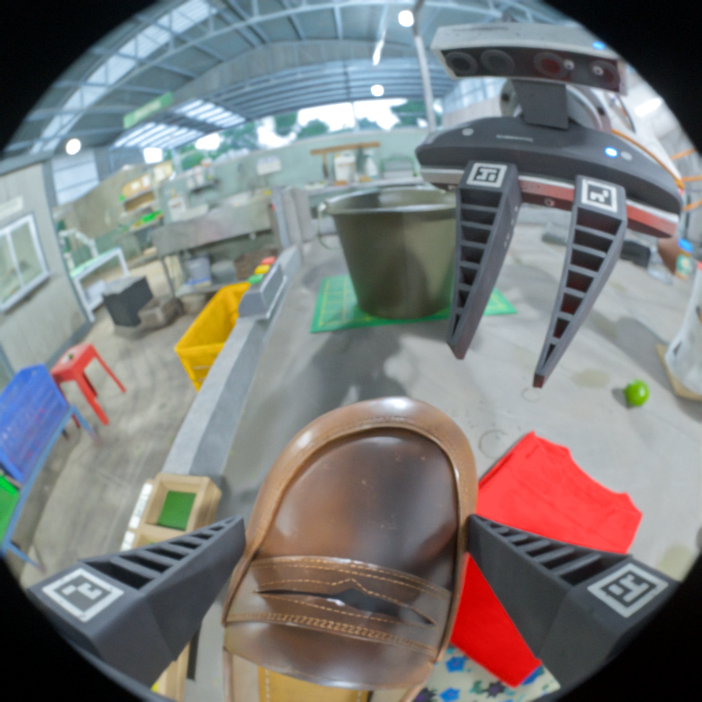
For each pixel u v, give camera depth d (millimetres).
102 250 6490
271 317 678
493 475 310
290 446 131
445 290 610
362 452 116
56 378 1316
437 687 139
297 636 69
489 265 109
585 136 85
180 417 1526
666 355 381
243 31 3984
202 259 2659
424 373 496
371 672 60
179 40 3159
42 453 926
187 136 9729
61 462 1251
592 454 307
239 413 465
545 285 706
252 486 360
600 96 84
